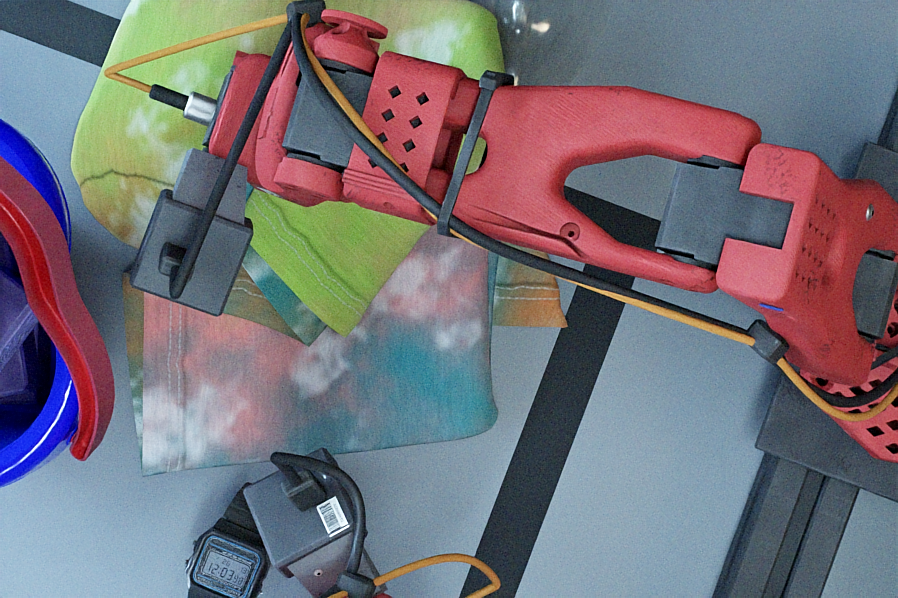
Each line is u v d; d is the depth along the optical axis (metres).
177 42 0.819
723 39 0.872
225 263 0.665
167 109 0.812
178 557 0.860
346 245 0.830
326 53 0.626
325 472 0.653
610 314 0.864
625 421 0.861
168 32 0.823
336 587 0.654
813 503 0.824
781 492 0.818
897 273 0.690
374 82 0.617
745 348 0.863
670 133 0.604
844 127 0.869
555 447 0.861
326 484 0.683
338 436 0.858
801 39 0.872
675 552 0.857
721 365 0.862
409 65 0.616
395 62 0.617
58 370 0.725
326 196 0.632
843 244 0.626
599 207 0.868
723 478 0.859
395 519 0.860
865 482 0.812
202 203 0.664
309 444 0.858
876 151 0.821
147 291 0.665
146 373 0.861
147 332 0.863
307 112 0.624
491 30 0.815
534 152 0.613
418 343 0.844
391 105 0.615
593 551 0.858
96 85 0.849
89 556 0.861
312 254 0.829
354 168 0.615
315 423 0.858
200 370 0.861
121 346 0.867
